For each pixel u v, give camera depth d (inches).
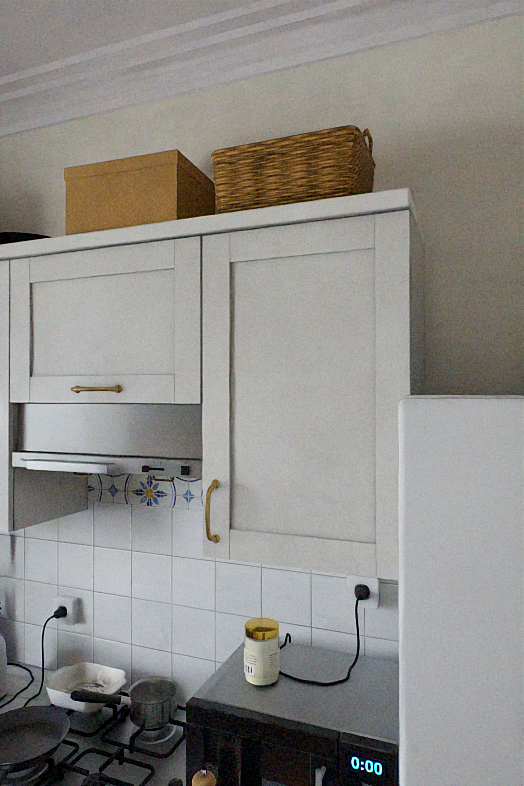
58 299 56.89
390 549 43.61
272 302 47.92
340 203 44.78
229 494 49.02
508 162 52.74
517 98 52.49
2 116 75.71
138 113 68.81
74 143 72.58
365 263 44.87
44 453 57.60
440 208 55.06
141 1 56.61
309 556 46.14
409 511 29.75
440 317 54.98
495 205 53.15
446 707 28.95
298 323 47.00
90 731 59.05
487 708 28.20
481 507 28.38
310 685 49.04
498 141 53.09
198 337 50.29
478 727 28.35
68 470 54.54
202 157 65.33
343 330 45.51
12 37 62.28
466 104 54.22
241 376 48.98
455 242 54.50
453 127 54.66
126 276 53.72
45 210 74.36
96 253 54.73
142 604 67.70
